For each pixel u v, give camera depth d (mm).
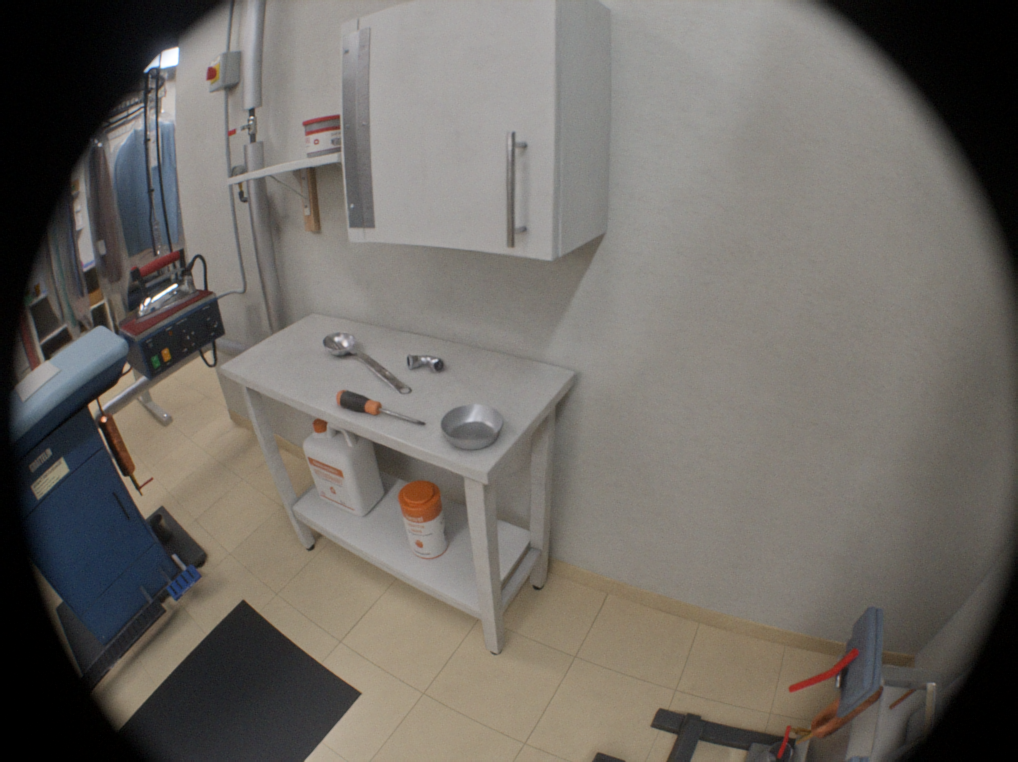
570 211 662
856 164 534
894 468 753
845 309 678
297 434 1792
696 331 853
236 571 1358
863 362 703
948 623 791
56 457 755
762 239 700
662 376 937
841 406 767
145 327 925
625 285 875
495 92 549
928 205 486
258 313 1514
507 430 832
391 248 1086
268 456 1224
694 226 750
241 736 858
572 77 540
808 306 715
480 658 1182
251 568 1379
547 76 506
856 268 630
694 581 1184
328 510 1340
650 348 918
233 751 809
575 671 1146
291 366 1041
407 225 740
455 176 652
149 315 973
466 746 954
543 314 994
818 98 504
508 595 1137
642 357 937
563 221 650
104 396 2362
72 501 818
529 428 852
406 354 1072
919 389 654
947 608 788
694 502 1055
